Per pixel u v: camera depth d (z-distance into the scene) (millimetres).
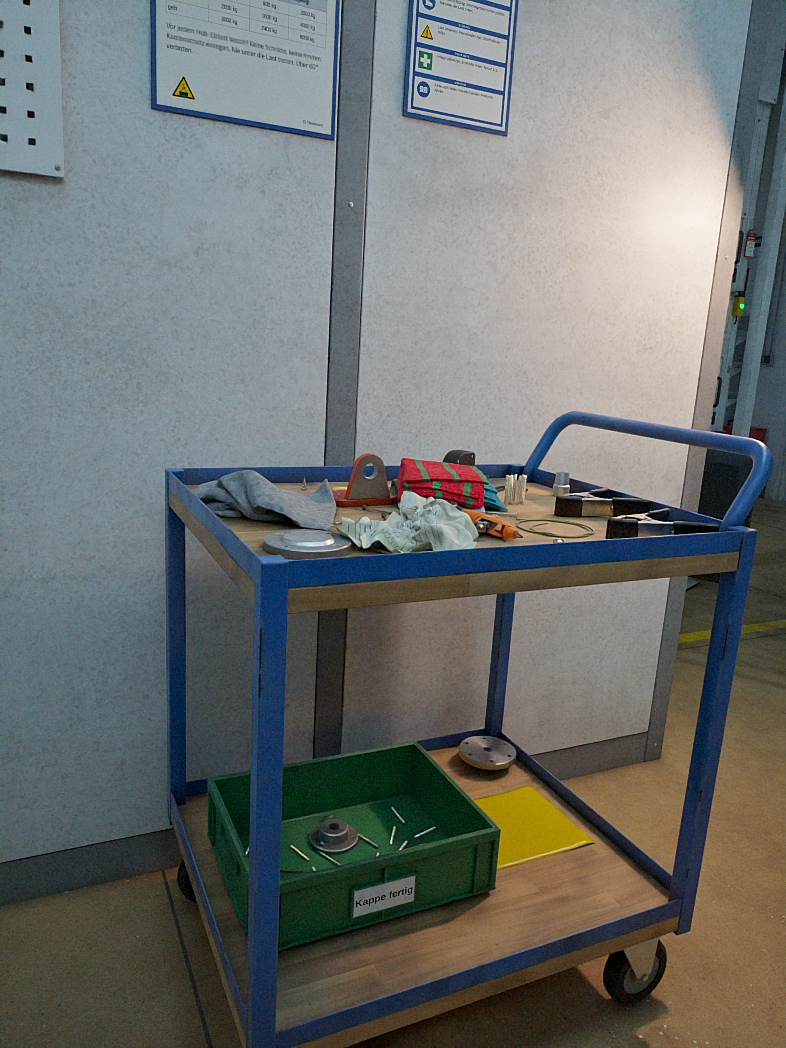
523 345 1644
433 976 1092
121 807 1501
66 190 1226
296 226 1389
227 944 1127
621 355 1759
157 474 1386
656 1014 1294
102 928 1409
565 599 1854
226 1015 1244
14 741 1387
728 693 1164
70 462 1320
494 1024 1257
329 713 1649
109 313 1293
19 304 1235
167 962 1342
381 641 1663
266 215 1363
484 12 1440
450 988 1062
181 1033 1207
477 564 919
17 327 1241
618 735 2037
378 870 1158
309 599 837
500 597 1673
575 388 1726
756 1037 1260
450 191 1497
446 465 1357
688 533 1120
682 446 1900
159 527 1409
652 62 1620
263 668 831
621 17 1566
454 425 1618
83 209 1242
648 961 1287
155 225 1292
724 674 1150
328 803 1435
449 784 1366
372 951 1130
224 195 1327
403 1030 1236
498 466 1609
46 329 1259
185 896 1460
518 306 1618
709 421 1918
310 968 1093
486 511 1257
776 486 6351
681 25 1629
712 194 1764
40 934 1386
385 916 1181
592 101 1581
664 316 1785
